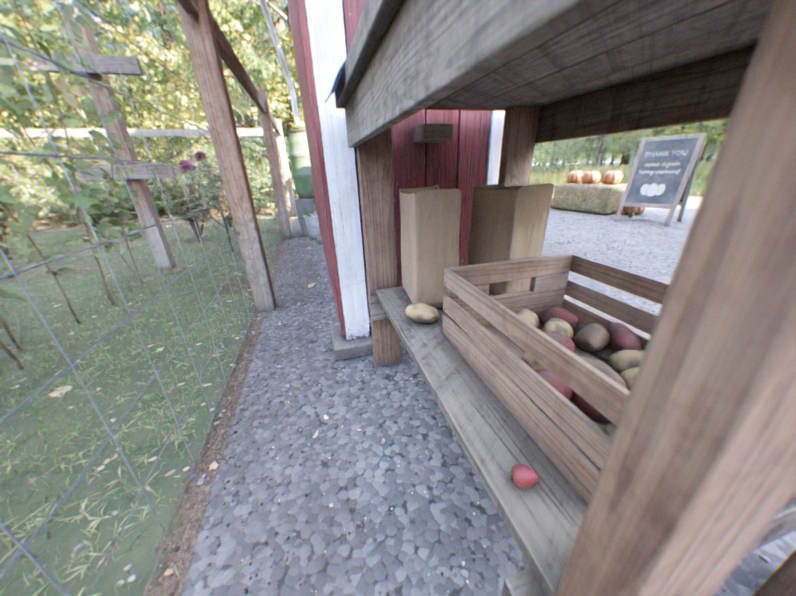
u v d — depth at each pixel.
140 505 0.618
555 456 0.348
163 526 0.580
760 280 0.093
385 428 0.785
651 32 0.380
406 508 0.598
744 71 0.447
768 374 0.095
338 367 1.038
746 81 0.091
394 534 0.556
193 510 0.608
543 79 0.571
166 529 0.577
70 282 1.996
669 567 0.145
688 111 0.518
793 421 0.114
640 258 2.087
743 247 0.096
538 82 0.590
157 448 0.748
